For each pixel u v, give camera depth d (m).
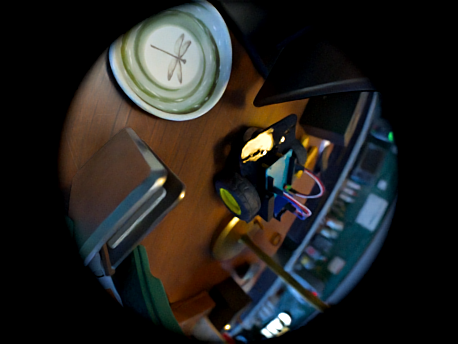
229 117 0.180
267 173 0.177
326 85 0.081
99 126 0.102
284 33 0.152
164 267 0.217
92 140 0.102
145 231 0.062
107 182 0.068
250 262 0.459
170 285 0.248
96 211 0.057
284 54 0.147
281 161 0.188
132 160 0.070
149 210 0.068
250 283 0.665
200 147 0.171
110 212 0.052
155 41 0.094
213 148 0.184
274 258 1.903
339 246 1.833
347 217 1.835
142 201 0.055
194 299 0.318
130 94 0.089
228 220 0.262
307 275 1.886
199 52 0.118
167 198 0.068
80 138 0.096
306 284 1.716
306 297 0.199
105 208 0.055
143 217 0.067
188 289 0.298
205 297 0.333
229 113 0.178
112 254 0.061
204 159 0.182
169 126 0.138
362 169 1.471
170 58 0.106
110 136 0.110
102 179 0.072
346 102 0.241
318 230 1.639
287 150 0.212
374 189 1.670
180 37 0.103
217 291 0.365
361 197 1.762
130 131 0.102
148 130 0.128
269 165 0.196
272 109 0.228
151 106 0.101
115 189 0.061
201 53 0.119
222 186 0.186
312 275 1.923
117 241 0.063
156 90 0.109
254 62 0.169
